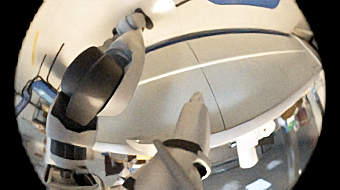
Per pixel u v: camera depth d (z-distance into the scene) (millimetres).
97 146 310
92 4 259
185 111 111
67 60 527
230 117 258
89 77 73
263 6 103
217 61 383
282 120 323
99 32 470
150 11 446
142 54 206
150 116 350
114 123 383
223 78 341
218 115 276
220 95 310
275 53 297
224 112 274
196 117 93
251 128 193
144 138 118
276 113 168
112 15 397
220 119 267
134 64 152
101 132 378
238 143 314
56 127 54
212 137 227
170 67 443
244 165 232
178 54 483
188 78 393
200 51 449
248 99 262
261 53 321
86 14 298
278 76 237
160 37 644
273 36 357
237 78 319
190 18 517
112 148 289
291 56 223
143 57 208
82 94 71
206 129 89
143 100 402
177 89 380
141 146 106
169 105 352
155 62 503
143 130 327
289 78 196
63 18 196
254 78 289
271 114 178
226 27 561
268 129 202
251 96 262
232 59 372
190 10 459
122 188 181
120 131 351
